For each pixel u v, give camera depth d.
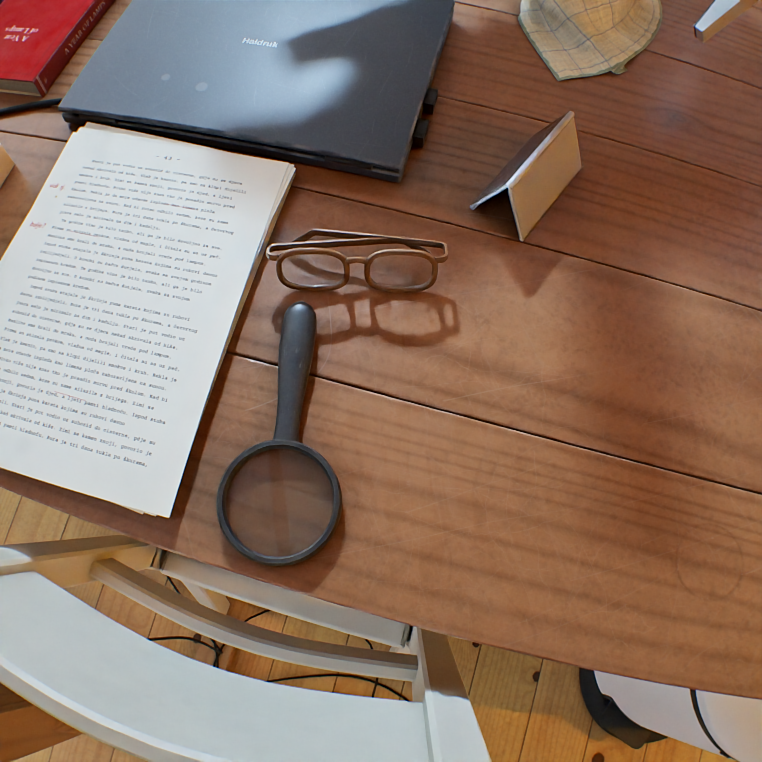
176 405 0.424
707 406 0.446
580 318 0.470
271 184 0.493
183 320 0.447
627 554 0.406
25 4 0.572
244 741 0.295
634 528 0.413
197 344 0.441
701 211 0.512
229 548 0.403
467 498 0.419
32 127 0.534
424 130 0.515
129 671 0.343
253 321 0.463
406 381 0.449
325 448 0.430
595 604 0.394
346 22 0.552
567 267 0.486
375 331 0.462
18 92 0.549
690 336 0.467
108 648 0.362
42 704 0.273
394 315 0.467
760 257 0.497
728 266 0.492
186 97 0.514
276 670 1.043
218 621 0.511
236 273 0.462
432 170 0.518
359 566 0.401
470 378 0.450
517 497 0.420
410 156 0.523
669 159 0.532
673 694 0.734
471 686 1.040
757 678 0.374
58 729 0.787
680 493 0.422
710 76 0.577
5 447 0.409
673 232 0.502
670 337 0.466
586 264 0.488
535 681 1.044
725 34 0.606
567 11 0.560
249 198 0.487
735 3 0.391
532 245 0.495
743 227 0.507
